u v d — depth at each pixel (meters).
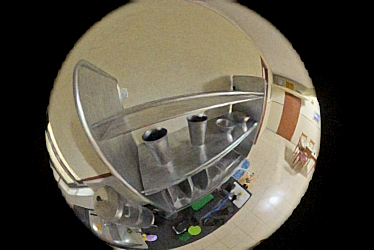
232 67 0.467
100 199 0.157
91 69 0.053
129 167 0.168
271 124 2.595
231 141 0.311
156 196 0.264
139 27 0.138
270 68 1.226
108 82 0.140
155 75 0.294
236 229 0.466
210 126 0.441
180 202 0.342
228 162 0.586
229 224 0.627
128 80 0.250
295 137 1.279
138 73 0.258
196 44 0.295
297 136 1.154
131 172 0.165
